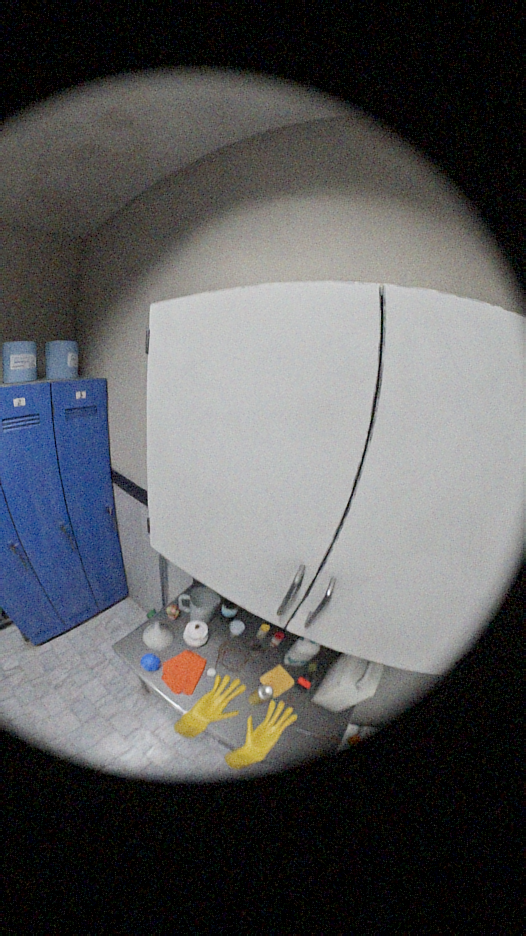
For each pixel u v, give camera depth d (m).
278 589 0.325
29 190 0.558
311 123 0.247
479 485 0.121
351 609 0.236
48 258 1.052
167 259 0.746
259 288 0.275
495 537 0.094
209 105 0.257
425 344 0.157
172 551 0.504
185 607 0.800
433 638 0.125
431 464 0.168
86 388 1.035
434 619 0.136
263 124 0.314
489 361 0.103
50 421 0.924
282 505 0.307
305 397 0.265
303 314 0.246
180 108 0.273
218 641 0.637
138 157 0.517
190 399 0.390
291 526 0.300
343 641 0.240
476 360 0.115
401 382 0.185
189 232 0.658
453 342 0.132
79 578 1.156
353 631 0.230
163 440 0.453
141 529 1.167
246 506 0.349
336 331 0.224
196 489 0.415
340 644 0.243
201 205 0.599
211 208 0.579
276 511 0.314
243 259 0.563
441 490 0.159
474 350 0.115
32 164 0.402
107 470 1.223
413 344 0.167
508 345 0.078
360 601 0.227
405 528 0.190
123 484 1.196
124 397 1.052
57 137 0.308
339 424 0.242
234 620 0.733
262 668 0.505
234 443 0.346
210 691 0.424
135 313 0.912
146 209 0.770
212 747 0.426
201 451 0.392
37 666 0.773
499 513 0.095
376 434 0.213
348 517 0.243
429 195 0.169
